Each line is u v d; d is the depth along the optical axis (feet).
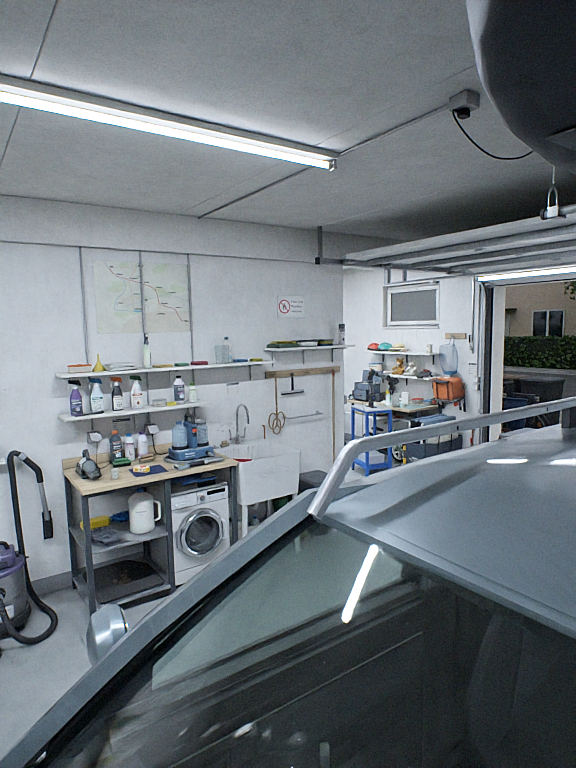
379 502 3.219
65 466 11.496
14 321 10.707
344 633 4.404
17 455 10.736
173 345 12.780
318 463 15.868
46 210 10.688
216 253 13.014
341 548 13.599
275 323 14.476
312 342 14.484
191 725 3.490
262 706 3.814
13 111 6.385
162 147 7.762
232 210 12.038
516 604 2.014
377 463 20.047
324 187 10.203
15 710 8.025
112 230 11.491
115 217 11.503
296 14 4.521
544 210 3.958
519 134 2.580
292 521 3.320
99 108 6.106
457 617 5.252
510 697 4.336
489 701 4.402
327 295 15.467
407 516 2.932
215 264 13.239
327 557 13.089
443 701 5.184
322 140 7.610
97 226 11.299
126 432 12.294
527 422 22.897
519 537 2.508
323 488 3.212
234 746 3.674
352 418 20.641
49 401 11.241
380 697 4.637
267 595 11.300
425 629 5.016
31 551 11.309
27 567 10.986
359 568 12.462
